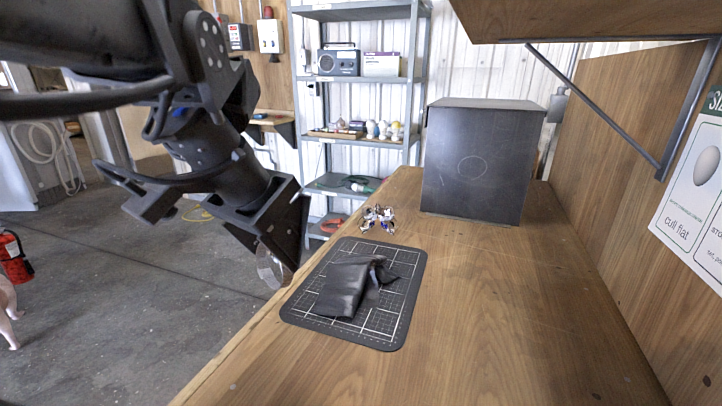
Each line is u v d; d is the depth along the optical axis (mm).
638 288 482
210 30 229
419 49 1902
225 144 280
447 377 409
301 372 413
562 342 464
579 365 427
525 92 1769
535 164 1340
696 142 401
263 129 2499
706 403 328
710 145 376
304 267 636
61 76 5847
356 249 698
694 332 359
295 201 356
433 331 481
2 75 3526
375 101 2121
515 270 633
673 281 407
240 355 437
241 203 320
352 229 792
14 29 116
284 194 324
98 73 186
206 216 2775
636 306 480
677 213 415
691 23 315
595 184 711
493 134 753
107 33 153
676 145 437
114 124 3312
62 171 3123
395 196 1008
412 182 1139
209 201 353
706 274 350
